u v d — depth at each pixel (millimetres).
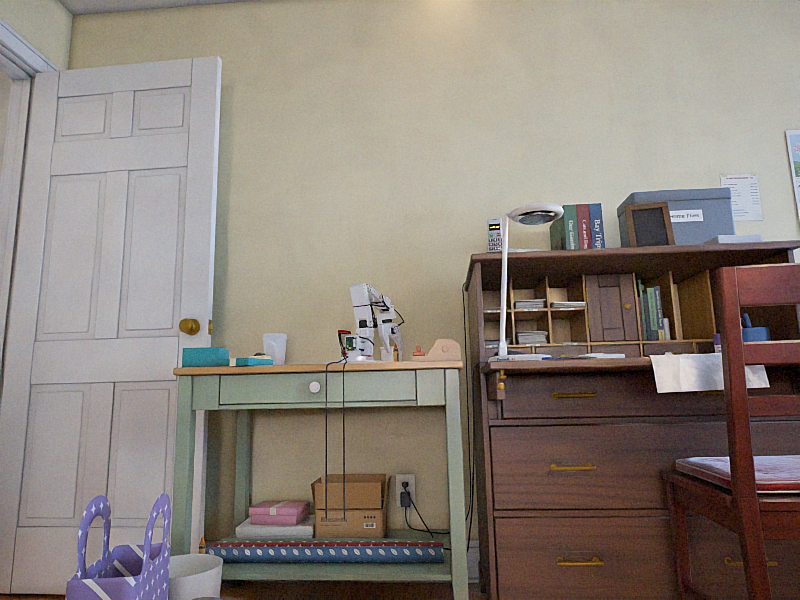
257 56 2421
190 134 2142
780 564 1448
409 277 2189
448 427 1524
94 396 2001
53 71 2272
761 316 1726
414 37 2373
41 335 2077
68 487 1956
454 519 1481
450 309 2153
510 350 1702
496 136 2263
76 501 1949
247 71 2412
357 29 2403
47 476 1973
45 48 2350
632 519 1497
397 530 1959
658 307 1834
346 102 2346
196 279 2034
